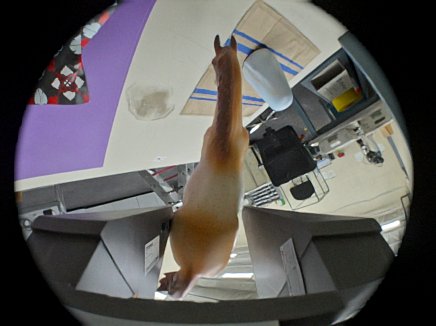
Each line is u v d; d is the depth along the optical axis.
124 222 0.056
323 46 0.277
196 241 0.112
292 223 0.055
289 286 0.054
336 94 1.804
